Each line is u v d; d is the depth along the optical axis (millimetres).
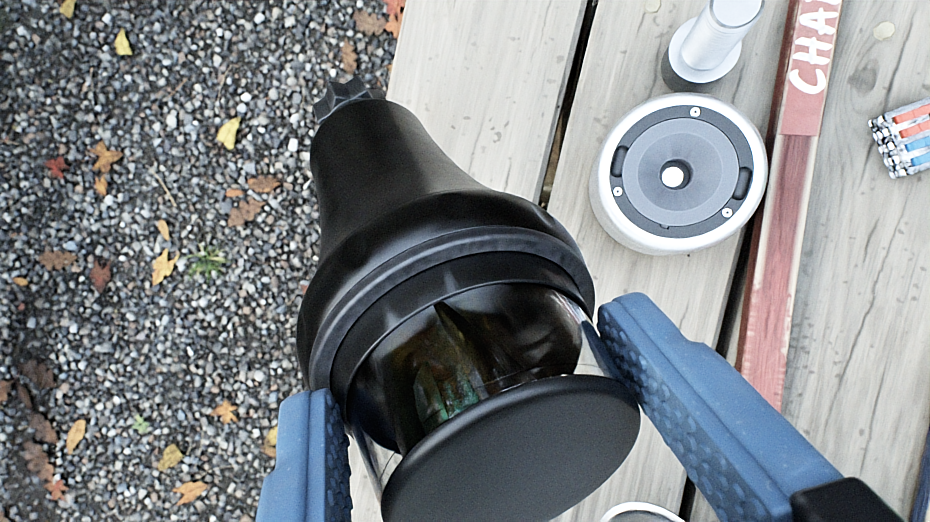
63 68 1294
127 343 1272
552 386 108
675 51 281
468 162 317
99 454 1279
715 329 296
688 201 262
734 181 257
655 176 267
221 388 1234
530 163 311
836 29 278
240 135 1225
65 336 1294
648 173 266
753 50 294
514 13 314
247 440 1221
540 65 311
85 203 1283
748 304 284
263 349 1219
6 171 1319
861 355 285
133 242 1272
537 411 110
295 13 1212
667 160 267
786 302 279
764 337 281
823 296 288
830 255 288
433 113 321
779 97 282
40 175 1301
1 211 1313
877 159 285
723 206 259
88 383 1285
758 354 281
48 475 1286
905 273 283
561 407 112
